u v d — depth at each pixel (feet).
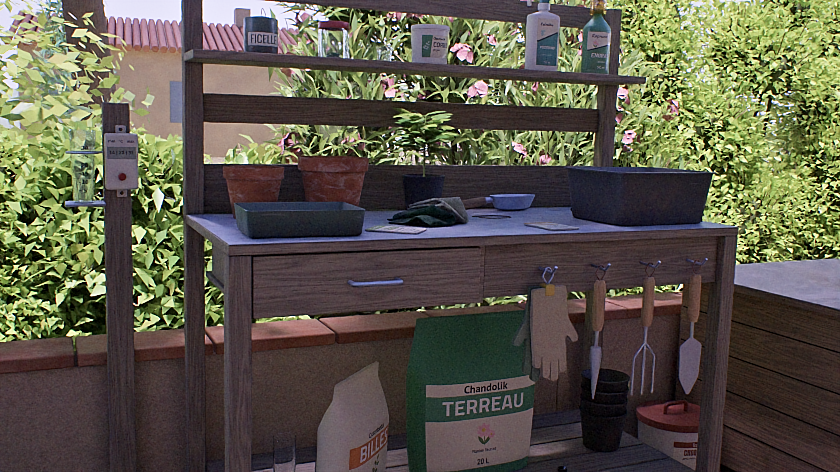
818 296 7.404
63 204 8.142
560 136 9.658
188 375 6.588
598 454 7.222
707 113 11.293
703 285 8.509
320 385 7.382
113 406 6.469
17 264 7.914
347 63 6.365
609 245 6.171
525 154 9.689
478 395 6.568
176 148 8.332
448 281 5.586
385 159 9.018
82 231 8.063
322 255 5.189
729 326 6.688
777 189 11.641
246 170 6.012
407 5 7.041
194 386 6.618
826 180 12.060
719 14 12.444
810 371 7.331
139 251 8.020
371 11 9.274
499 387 6.641
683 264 6.495
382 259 5.363
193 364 6.591
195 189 6.419
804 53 12.096
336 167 6.191
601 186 6.498
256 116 6.633
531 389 6.838
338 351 7.411
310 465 6.829
